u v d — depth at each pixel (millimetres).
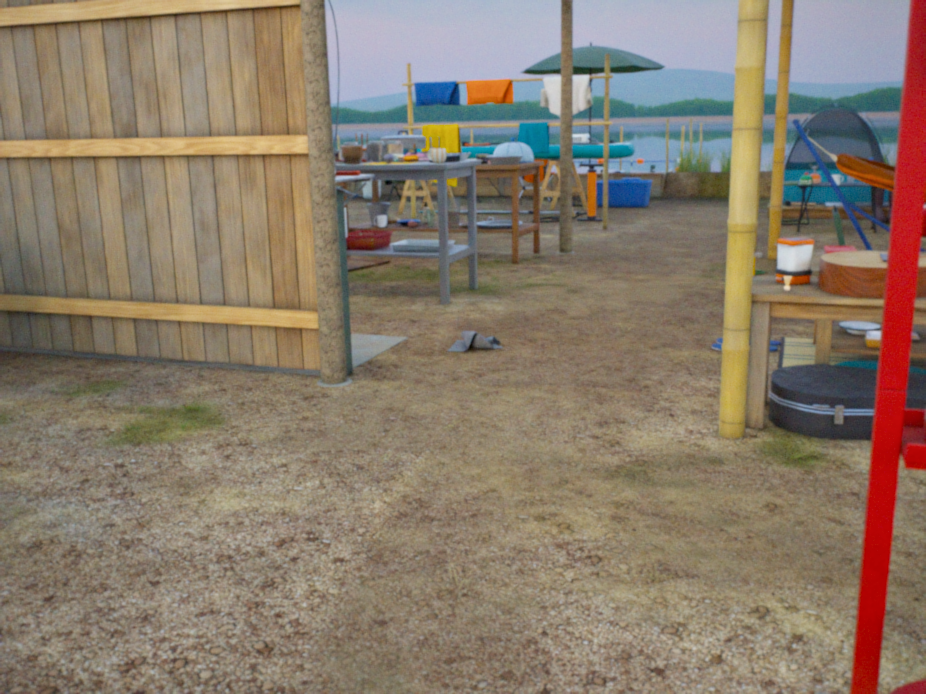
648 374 3963
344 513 2605
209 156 3967
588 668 1840
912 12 1356
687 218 10195
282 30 3718
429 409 3542
